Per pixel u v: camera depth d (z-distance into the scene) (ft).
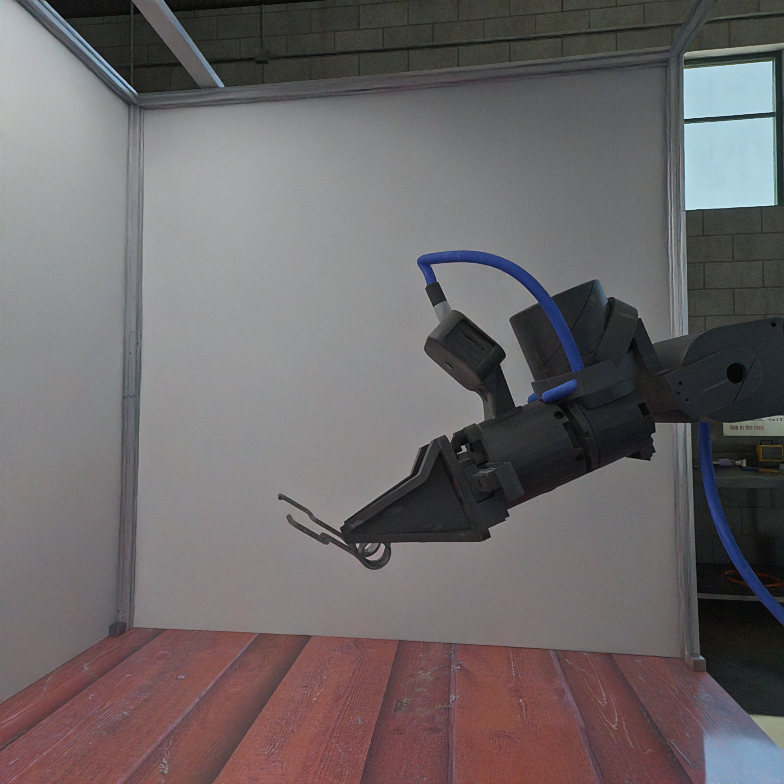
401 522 0.996
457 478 0.912
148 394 3.091
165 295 3.107
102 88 2.912
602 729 2.046
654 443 2.711
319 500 2.926
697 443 12.458
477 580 2.793
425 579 2.829
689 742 1.976
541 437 1.027
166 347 3.090
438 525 0.989
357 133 3.000
